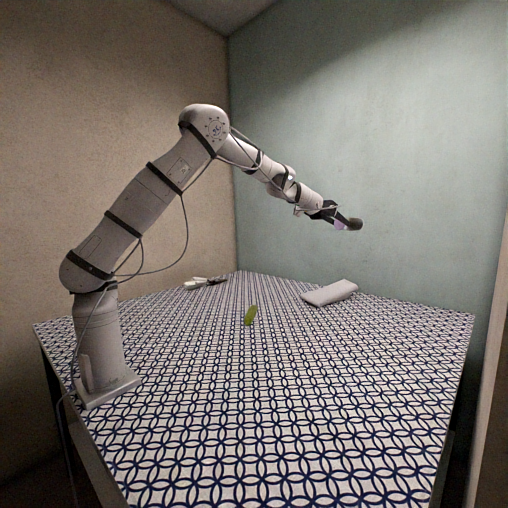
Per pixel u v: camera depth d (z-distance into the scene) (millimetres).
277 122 1559
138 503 383
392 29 1097
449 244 1082
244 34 1620
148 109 1409
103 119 1260
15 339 1112
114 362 613
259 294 1316
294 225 1595
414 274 1189
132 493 397
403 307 1085
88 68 1194
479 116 959
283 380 648
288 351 779
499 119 925
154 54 1400
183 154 554
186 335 903
